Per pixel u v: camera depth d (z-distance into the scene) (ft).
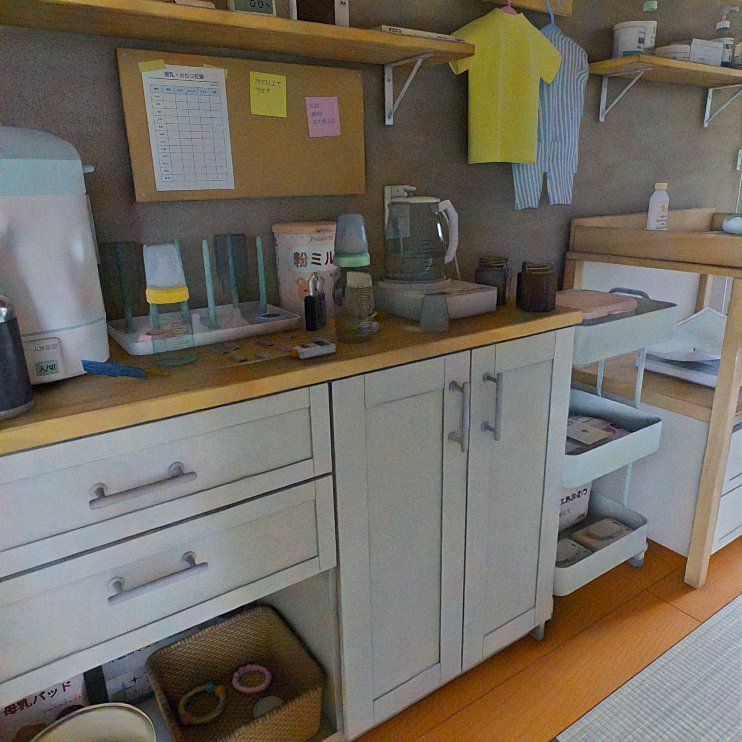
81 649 2.533
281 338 3.296
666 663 4.456
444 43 3.769
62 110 3.224
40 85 3.143
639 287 6.495
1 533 2.243
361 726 3.653
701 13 6.110
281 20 3.168
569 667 4.437
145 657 3.881
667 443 5.246
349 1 3.979
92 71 3.258
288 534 2.999
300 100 3.875
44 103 3.172
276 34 3.254
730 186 7.242
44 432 2.205
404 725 3.996
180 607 2.753
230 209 3.871
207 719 3.667
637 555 5.473
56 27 3.009
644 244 5.070
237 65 3.601
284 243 3.660
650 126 6.093
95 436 2.337
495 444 3.733
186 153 3.557
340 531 3.171
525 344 3.642
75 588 2.454
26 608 2.363
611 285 6.201
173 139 3.498
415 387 3.221
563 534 5.581
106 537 2.461
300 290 3.712
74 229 2.545
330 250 3.702
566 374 3.947
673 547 5.393
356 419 3.047
